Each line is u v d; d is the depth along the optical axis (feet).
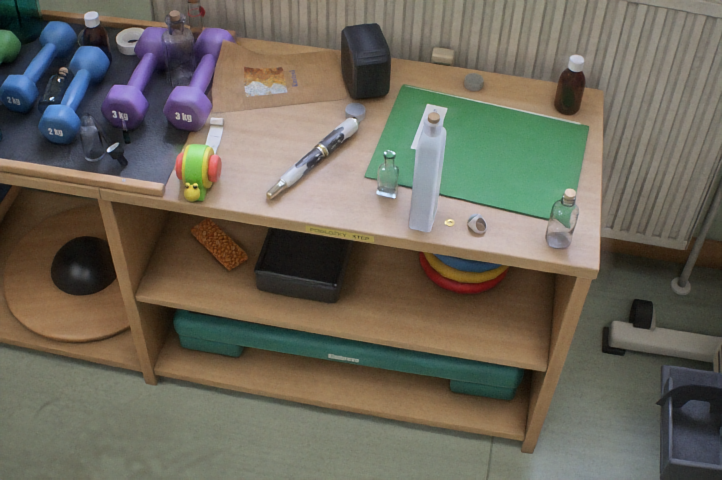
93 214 6.800
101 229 6.709
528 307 5.490
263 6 5.521
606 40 5.264
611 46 5.263
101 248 6.405
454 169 4.916
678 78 5.327
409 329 5.369
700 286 6.836
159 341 6.091
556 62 5.446
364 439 5.968
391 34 5.526
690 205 6.022
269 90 5.293
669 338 6.324
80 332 6.126
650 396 6.213
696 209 6.054
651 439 5.998
